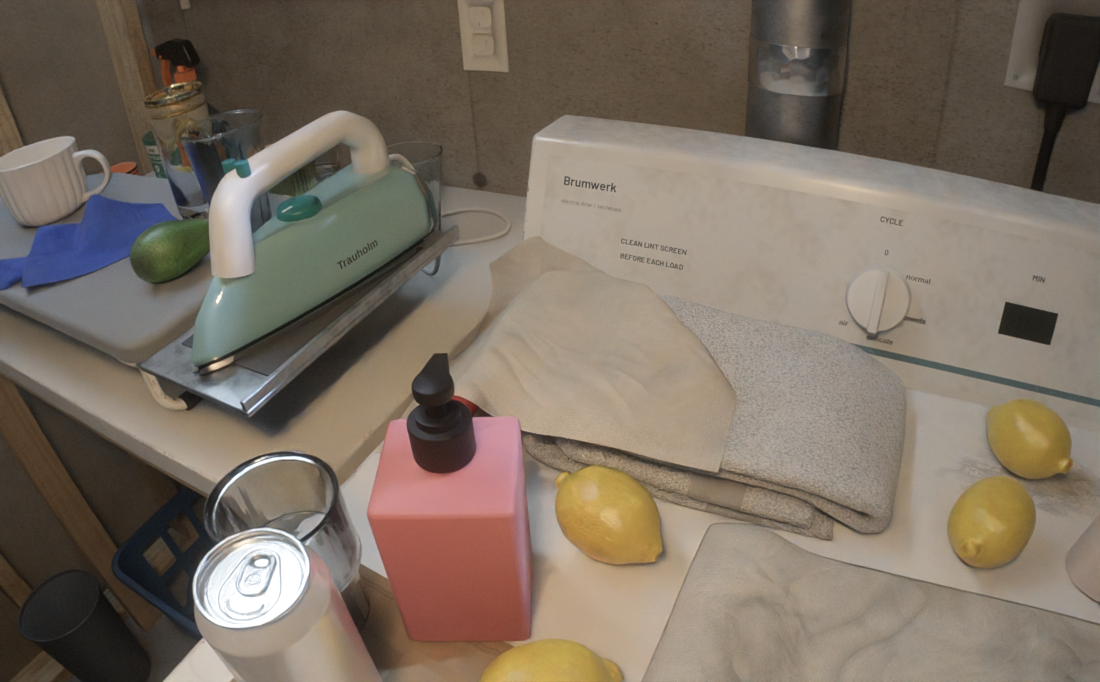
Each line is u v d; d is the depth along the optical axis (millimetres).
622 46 822
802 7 607
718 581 423
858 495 442
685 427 492
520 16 855
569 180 703
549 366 554
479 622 401
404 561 367
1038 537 443
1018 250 537
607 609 435
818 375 536
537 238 728
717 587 419
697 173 648
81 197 806
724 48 769
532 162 717
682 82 815
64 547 1309
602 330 587
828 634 398
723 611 402
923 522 470
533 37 865
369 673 328
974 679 357
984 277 555
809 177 606
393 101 1015
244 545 299
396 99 1011
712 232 654
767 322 594
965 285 564
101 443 1373
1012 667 359
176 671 394
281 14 1011
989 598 404
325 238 585
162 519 1353
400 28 939
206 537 1463
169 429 617
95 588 1211
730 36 758
